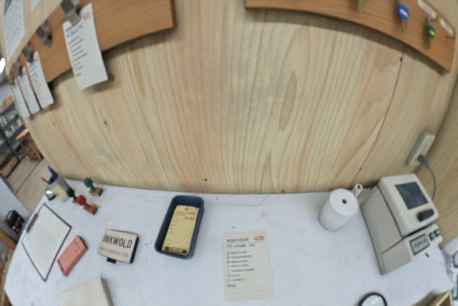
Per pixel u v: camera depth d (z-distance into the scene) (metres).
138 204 0.412
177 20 0.186
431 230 0.153
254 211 0.386
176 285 0.253
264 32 0.194
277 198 0.410
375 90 0.221
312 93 0.247
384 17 0.122
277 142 0.318
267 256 0.296
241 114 0.285
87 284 0.200
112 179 0.448
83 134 0.334
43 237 0.266
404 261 0.152
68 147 0.372
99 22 0.155
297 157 0.339
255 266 0.282
